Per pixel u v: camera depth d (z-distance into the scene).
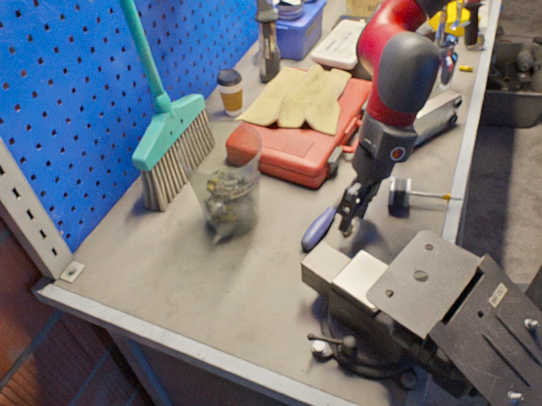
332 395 0.676
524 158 2.273
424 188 0.950
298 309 0.780
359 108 1.074
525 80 2.344
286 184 0.995
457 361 0.513
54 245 0.841
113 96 0.910
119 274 0.866
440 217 0.893
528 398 0.522
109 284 0.852
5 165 0.706
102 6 0.828
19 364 0.912
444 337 0.519
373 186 0.805
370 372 0.682
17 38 0.688
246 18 1.356
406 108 0.694
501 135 2.408
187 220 0.947
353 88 1.121
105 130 0.980
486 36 1.357
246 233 0.908
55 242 0.842
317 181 0.960
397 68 0.672
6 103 0.696
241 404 1.040
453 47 1.054
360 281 0.673
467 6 1.038
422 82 0.675
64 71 0.841
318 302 0.786
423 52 0.659
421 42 0.662
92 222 0.940
